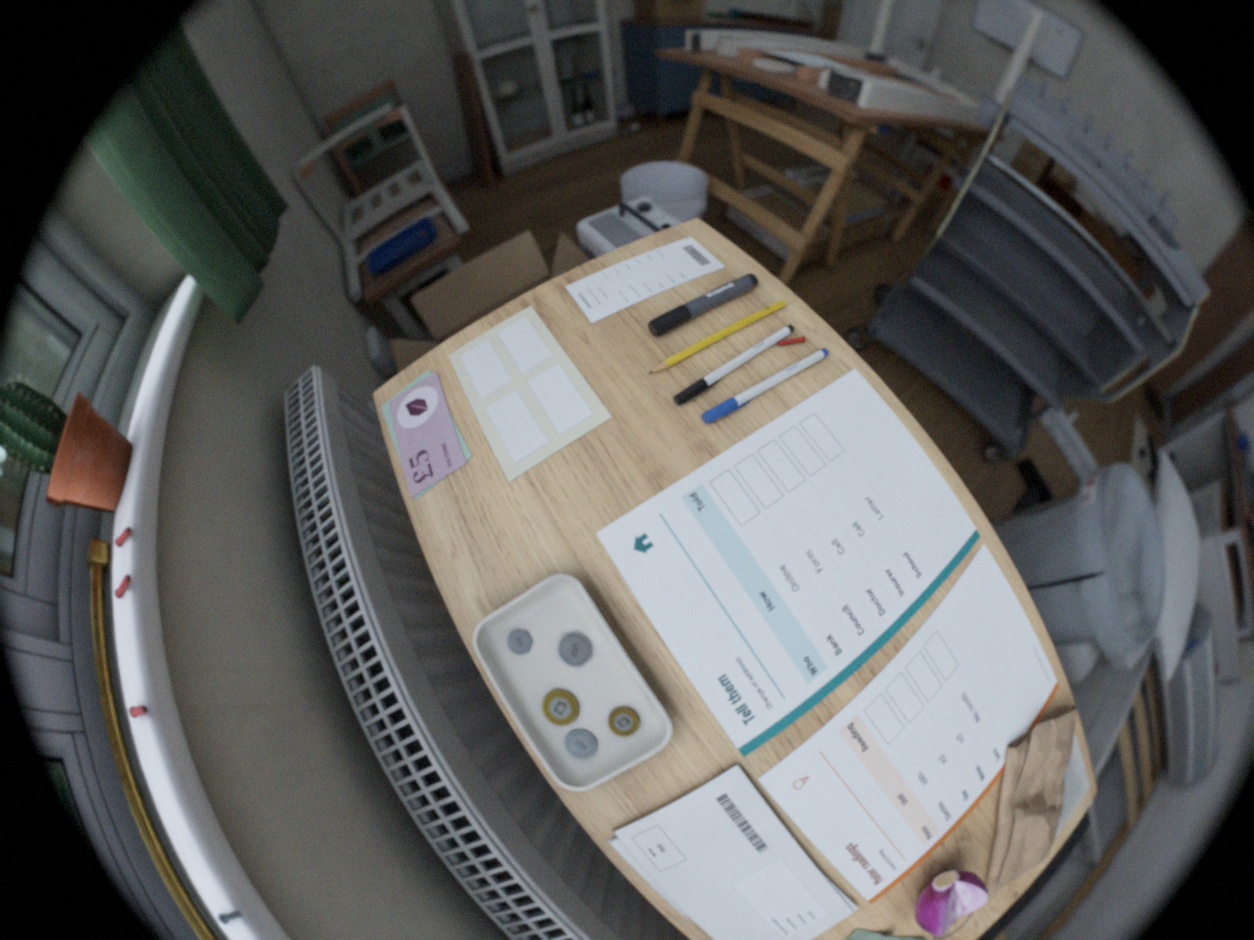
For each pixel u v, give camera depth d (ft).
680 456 1.026
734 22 3.960
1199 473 2.213
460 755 0.843
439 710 0.905
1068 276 1.979
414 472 1.043
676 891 0.635
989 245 2.482
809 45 2.668
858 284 4.366
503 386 1.123
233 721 0.437
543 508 0.996
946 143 2.969
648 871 0.662
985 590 0.852
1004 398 3.306
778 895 0.609
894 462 0.992
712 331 1.159
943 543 0.908
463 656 1.245
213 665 0.465
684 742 0.797
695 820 0.710
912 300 3.772
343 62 2.308
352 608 0.926
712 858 0.668
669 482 1.004
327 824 0.490
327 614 0.894
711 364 1.117
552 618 0.893
